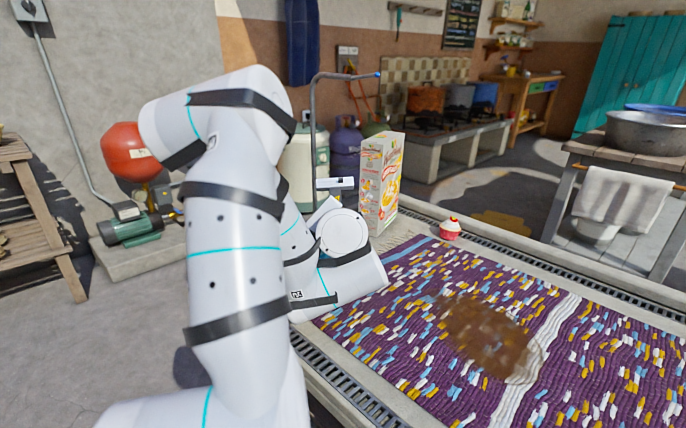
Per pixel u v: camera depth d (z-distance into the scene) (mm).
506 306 839
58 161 1723
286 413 339
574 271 984
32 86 1564
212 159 377
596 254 1763
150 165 1734
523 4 4453
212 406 340
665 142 1431
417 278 933
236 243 358
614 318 809
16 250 1446
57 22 1548
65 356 1329
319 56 2479
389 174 1102
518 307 837
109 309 1568
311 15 2333
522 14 4529
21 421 1099
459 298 859
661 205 1426
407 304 837
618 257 1742
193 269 361
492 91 3655
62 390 1200
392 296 862
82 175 1812
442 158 3738
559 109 4894
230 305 345
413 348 714
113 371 1274
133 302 1614
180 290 1701
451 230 1110
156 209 1943
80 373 1263
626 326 786
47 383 1223
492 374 659
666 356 710
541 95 4994
